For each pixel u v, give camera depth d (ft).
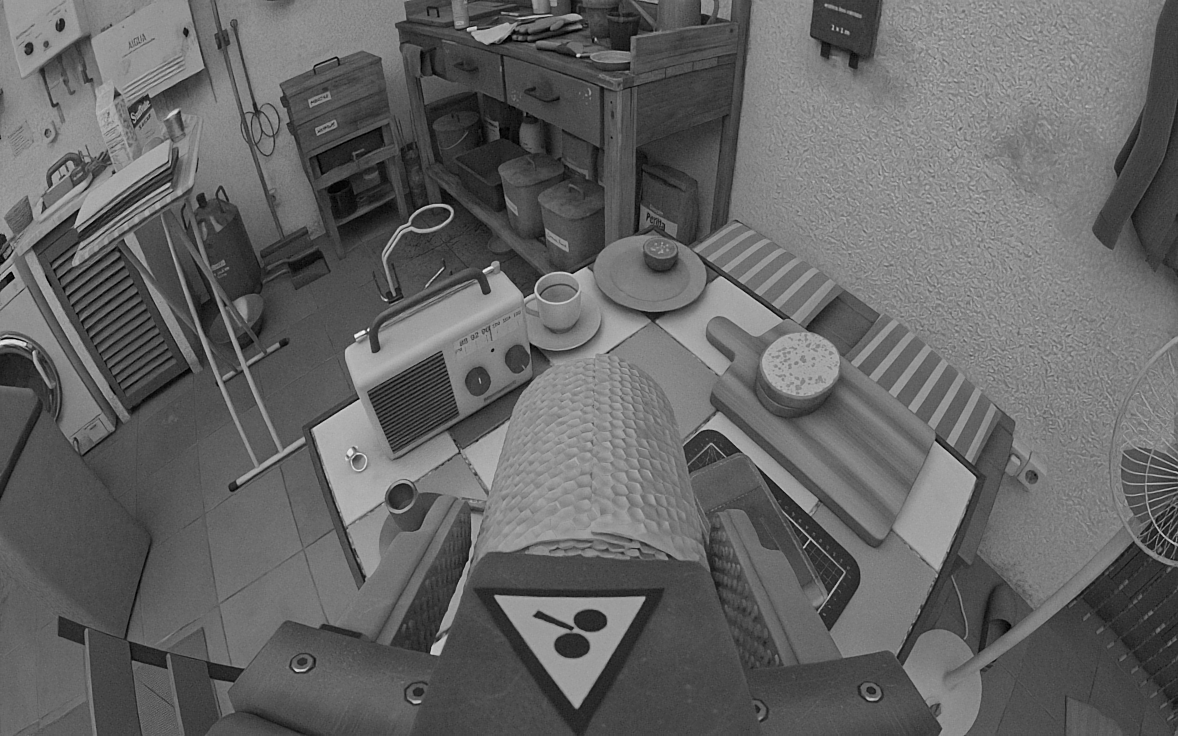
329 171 6.408
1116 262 1.796
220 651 3.276
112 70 3.933
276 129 6.447
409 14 5.998
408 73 6.363
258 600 3.648
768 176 4.245
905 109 2.867
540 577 0.180
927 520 1.469
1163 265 1.448
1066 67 1.683
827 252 4.027
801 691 0.200
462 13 4.716
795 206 4.128
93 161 4.360
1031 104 2.013
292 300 6.613
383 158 6.827
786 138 3.899
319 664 0.206
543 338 2.179
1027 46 1.868
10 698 2.190
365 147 6.620
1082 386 2.257
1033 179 2.203
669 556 0.415
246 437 4.483
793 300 3.385
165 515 4.165
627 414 0.569
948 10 2.242
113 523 3.346
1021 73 1.988
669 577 0.181
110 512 3.330
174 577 3.694
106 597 3.017
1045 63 1.806
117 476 4.471
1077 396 2.311
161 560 3.799
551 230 4.985
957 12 2.193
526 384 2.032
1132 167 1.319
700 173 4.950
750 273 3.585
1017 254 2.499
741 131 4.277
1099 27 1.353
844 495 1.524
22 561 2.066
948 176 2.785
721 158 4.393
